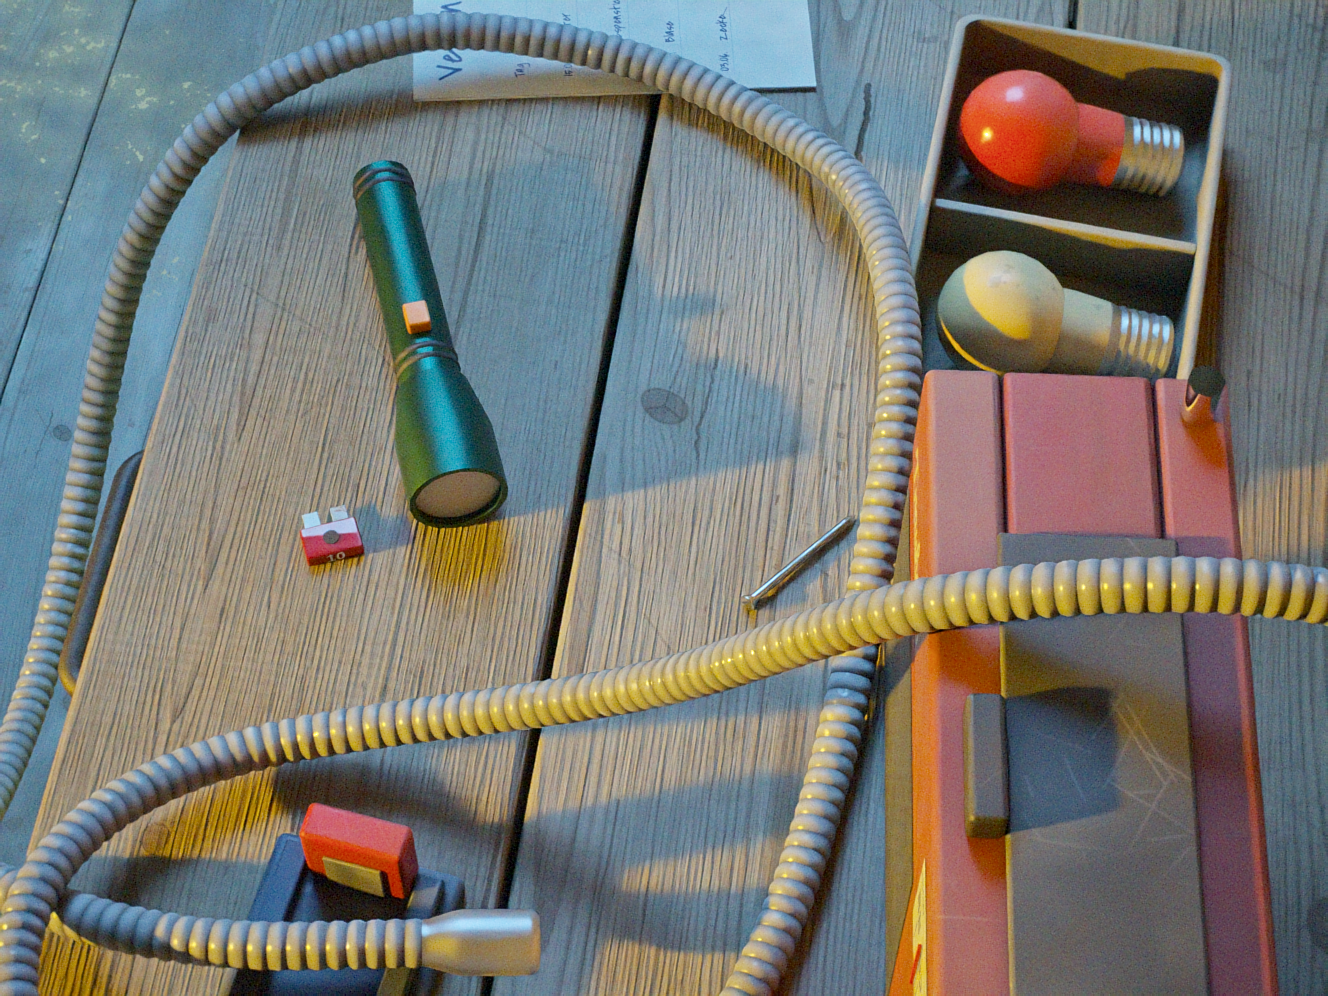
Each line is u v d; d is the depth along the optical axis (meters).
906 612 0.679
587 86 0.974
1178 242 0.904
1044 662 0.678
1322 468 0.893
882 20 0.995
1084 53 0.952
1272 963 0.640
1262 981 0.637
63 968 0.794
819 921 0.805
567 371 0.910
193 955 0.766
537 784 0.828
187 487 0.883
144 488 0.883
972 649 0.684
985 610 0.668
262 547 0.872
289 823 0.820
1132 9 1.000
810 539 0.876
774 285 0.930
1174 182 0.931
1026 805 0.656
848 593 0.840
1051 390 0.726
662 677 0.756
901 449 0.845
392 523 0.877
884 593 0.686
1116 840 0.652
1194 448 0.717
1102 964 0.635
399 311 0.895
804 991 0.793
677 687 0.753
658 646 0.854
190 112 2.062
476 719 0.802
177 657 0.850
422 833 0.819
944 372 0.729
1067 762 0.663
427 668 0.849
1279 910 0.808
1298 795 0.829
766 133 0.948
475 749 0.834
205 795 0.824
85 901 0.777
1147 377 0.887
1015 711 0.670
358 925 0.768
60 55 2.092
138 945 0.769
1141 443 0.718
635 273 0.932
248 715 0.839
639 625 0.858
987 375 0.729
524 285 0.929
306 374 0.908
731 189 0.952
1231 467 0.715
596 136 0.964
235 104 0.954
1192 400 0.711
